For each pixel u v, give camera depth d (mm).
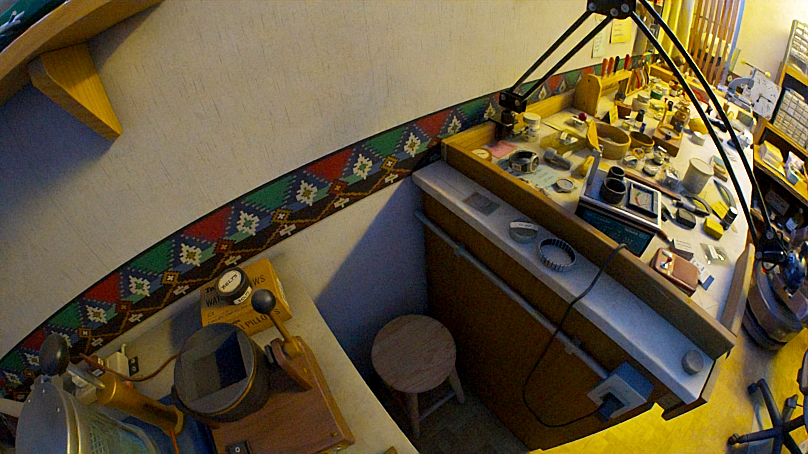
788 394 708
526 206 523
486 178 577
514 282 564
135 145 297
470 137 663
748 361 945
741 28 1052
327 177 534
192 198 393
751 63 1121
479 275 662
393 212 693
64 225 260
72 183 250
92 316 341
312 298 684
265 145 428
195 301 484
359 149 543
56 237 255
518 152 651
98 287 335
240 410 228
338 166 536
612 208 425
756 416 729
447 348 773
